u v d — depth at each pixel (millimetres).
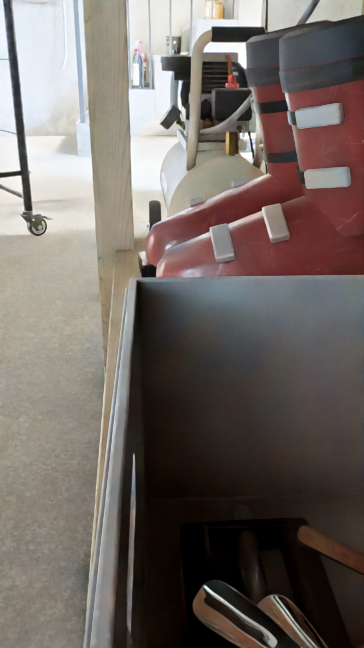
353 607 310
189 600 288
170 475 379
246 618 271
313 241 651
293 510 378
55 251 1745
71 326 1259
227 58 1304
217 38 1072
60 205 2287
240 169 1256
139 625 258
